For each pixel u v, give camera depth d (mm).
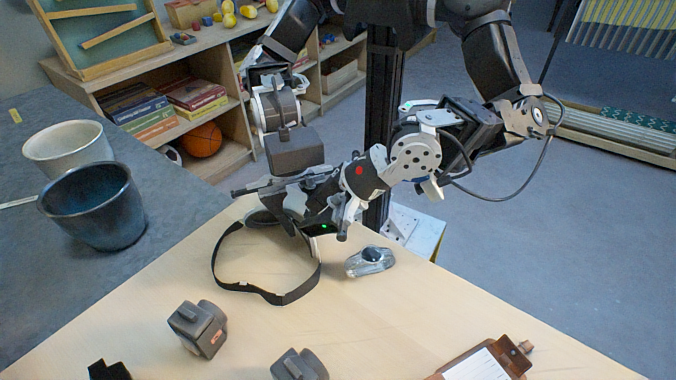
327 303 476
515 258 1565
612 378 395
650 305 1377
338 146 2262
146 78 1841
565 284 1459
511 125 438
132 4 1349
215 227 588
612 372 400
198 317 394
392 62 659
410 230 1084
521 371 391
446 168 420
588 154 2113
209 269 525
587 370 402
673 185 1885
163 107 1608
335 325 453
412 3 557
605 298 1406
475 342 430
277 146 398
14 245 625
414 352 424
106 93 1716
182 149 2122
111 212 542
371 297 481
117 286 554
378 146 420
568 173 1988
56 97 1066
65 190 586
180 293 496
